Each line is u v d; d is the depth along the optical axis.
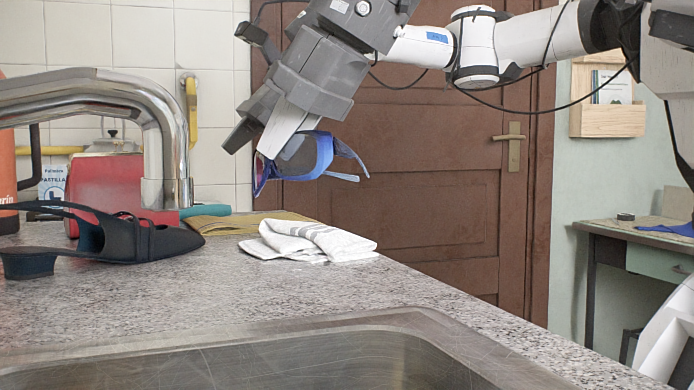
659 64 0.868
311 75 0.600
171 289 0.682
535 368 0.455
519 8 2.072
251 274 0.748
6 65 1.585
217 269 0.773
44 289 0.681
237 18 1.767
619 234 1.966
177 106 0.304
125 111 0.294
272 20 1.784
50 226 1.085
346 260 0.820
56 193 1.427
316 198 1.898
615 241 2.032
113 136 1.541
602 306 2.313
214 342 0.514
